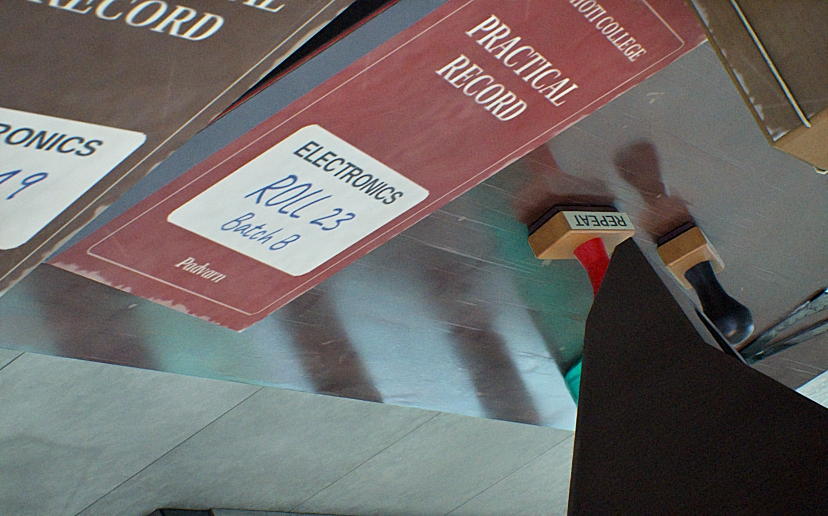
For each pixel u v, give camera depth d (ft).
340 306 3.833
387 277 3.812
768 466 0.364
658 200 4.078
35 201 2.701
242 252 3.334
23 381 9.983
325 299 3.773
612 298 0.532
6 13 2.305
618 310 0.518
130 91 2.566
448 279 3.952
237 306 3.510
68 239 2.832
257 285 3.472
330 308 3.820
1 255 2.788
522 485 15.473
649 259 0.560
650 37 3.308
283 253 3.406
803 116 2.960
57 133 2.577
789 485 0.351
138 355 3.623
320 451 12.786
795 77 2.978
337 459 13.063
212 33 2.533
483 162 3.442
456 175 3.440
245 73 2.653
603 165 3.802
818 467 0.349
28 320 3.314
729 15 3.034
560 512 16.661
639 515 0.385
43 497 11.414
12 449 10.643
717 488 0.371
